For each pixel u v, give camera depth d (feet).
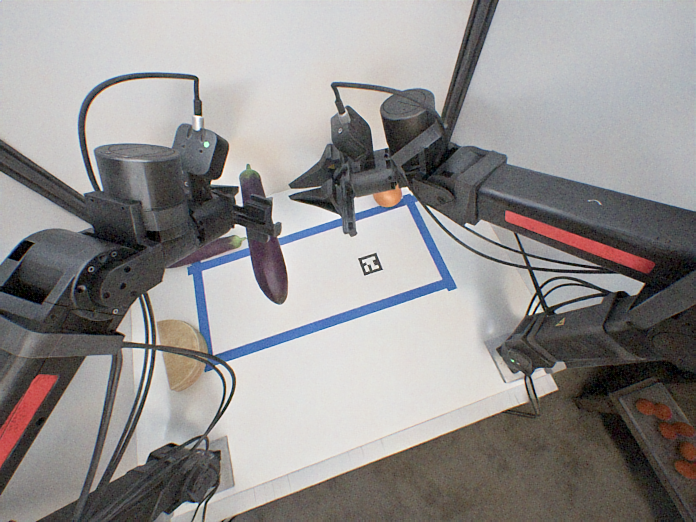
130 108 1.593
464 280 2.206
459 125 2.353
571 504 3.999
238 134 1.947
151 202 0.840
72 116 1.536
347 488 4.166
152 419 1.928
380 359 2.016
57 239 0.734
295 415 1.905
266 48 1.550
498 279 2.199
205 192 1.110
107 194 0.823
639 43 1.087
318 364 2.019
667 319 0.792
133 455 1.826
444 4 1.641
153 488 1.202
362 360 2.018
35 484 1.279
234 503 1.748
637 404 3.495
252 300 2.210
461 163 1.118
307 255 2.334
